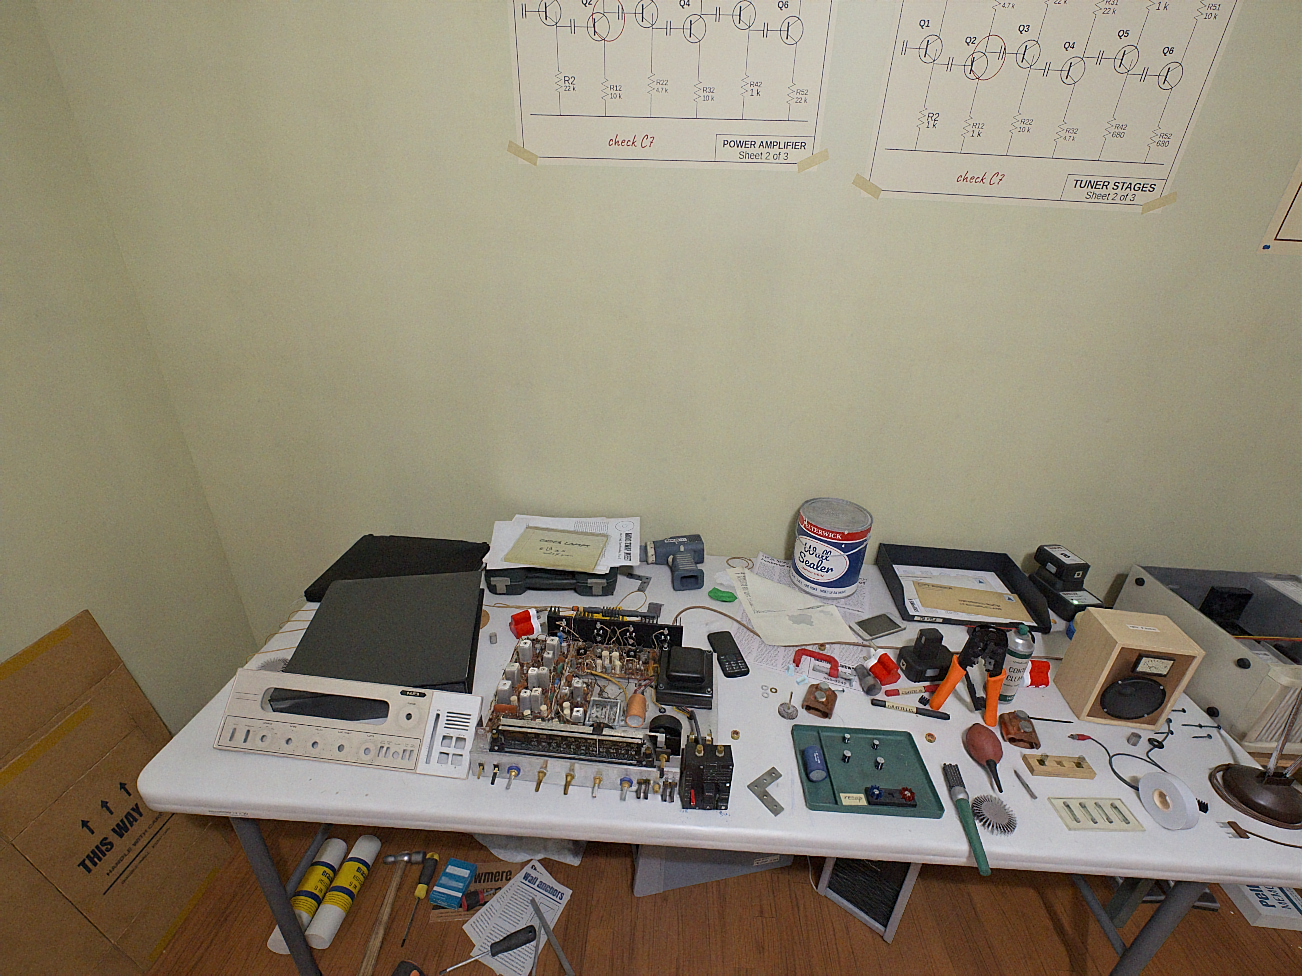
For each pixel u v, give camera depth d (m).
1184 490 1.387
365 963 1.251
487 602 1.277
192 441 1.444
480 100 1.099
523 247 1.210
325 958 1.277
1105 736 1.002
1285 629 1.309
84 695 1.193
